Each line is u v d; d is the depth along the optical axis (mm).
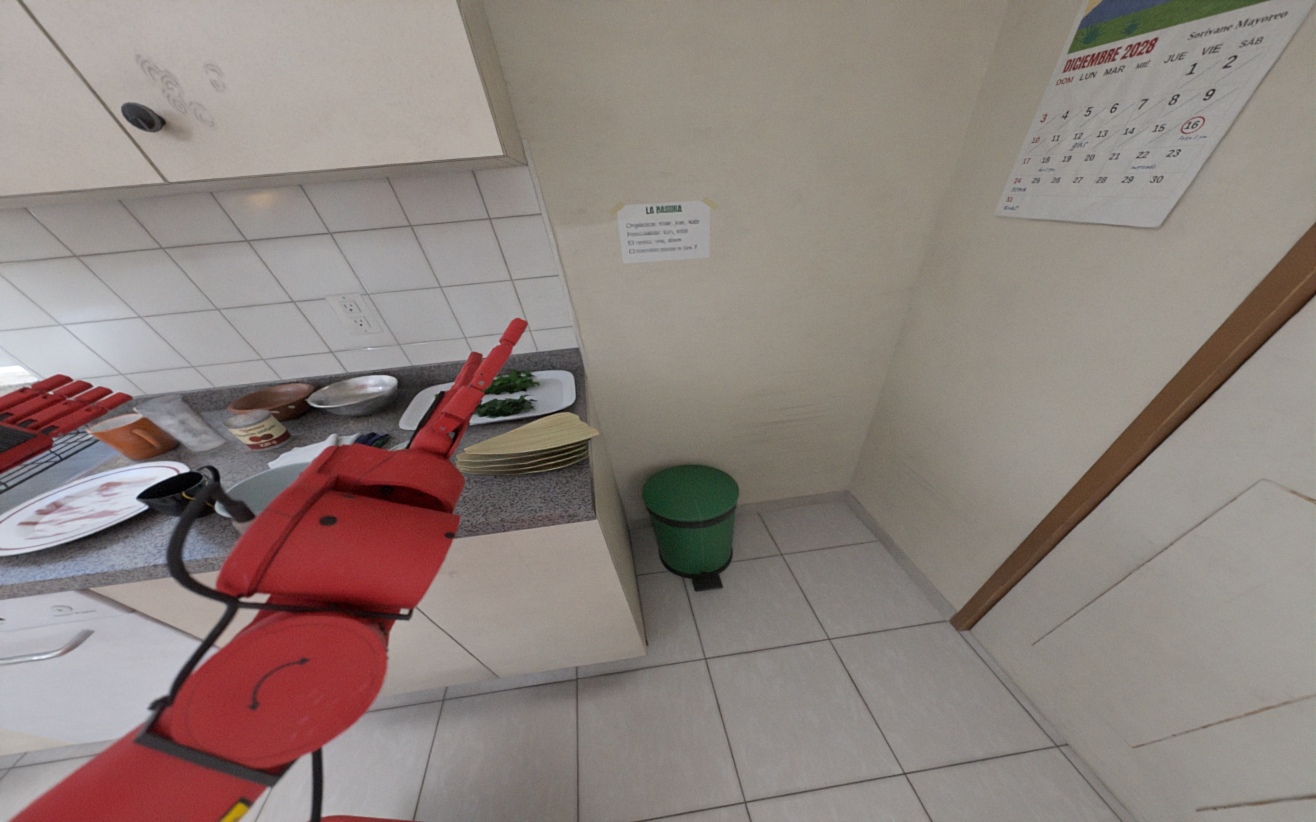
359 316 957
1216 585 640
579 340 1070
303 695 204
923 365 1127
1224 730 675
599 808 933
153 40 438
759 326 1117
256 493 673
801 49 743
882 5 717
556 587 824
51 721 931
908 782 932
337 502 248
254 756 189
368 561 236
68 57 439
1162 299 620
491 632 921
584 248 925
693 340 1120
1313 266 480
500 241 890
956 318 989
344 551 232
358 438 849
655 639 1265
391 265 895
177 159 505
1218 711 671
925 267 1047
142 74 454
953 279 973
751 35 722
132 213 777
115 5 419
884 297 1106
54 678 806
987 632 1136
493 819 930
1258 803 648
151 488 659
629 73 735
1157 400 646
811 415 1370
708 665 1186
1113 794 883
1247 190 519
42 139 478
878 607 1301
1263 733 630
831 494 1678
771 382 1253
